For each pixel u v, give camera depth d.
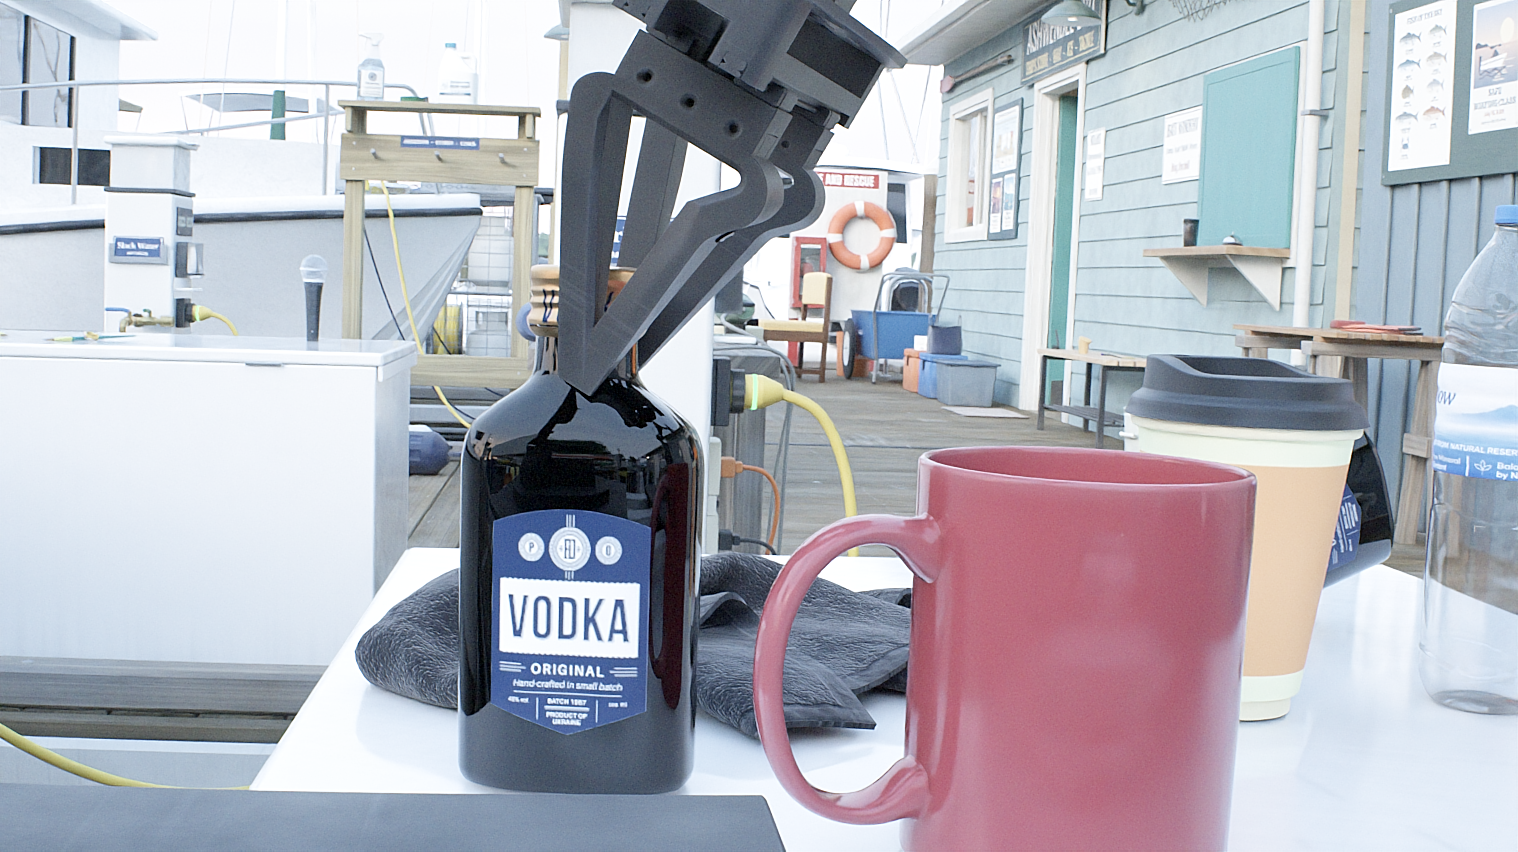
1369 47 6.048
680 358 2.174
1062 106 10.106
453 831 0.259
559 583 0.409
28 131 6.344
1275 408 0.495
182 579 2.625
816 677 0.506
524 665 0.412
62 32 7.414
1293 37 6.401
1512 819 0.426
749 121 0.365
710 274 0.436
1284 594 0.511
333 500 2.644
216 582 2.633
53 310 6.339
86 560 2.600
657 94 0.368
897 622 0.574
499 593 0.411
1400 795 0.447
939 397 10.761
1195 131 7.462
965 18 10.344
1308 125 6.095
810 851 0.389
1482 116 4.932
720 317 3.152
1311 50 6.066
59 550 2.593
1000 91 11.166
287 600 2.652
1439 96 5.202
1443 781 0.462
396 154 5.990
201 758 2.498
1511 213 0.532
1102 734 0.348
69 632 2.609
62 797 0.262
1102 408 7.751
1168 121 7.823
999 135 11.088
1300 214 6.147
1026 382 10.329
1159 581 0.346
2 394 2.553
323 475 2.638
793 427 8.351
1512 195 4.807
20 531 2.580
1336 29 6.023
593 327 0.398
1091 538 0.344
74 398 2.569
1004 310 10.929
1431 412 4.854
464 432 9.201
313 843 0.249
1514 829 0.418
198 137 6.713
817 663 0.522
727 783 0.441
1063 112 10.112
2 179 6.312
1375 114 5.731
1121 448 7.948
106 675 2.538
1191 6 7.519
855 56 0.461
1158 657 0.348
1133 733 0.349
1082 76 9.202
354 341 3.034
